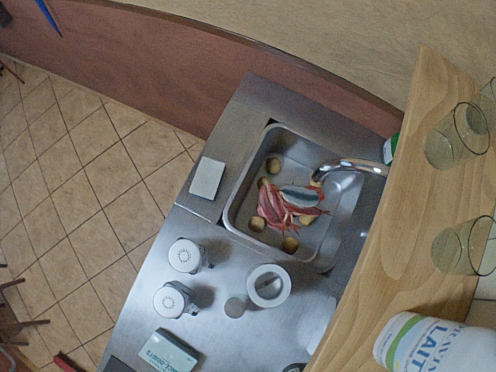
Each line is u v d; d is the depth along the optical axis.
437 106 0.406
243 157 0.801
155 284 0.729
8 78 1.918
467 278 0.345
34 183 1.709
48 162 1.741
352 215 0.769
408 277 0.348
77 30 1.033
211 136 0.815
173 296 0.603
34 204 1.677
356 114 0.797
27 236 1.628
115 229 1.651
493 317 0.267
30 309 1.518
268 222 0.915
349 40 0.562
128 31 0.911
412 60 0.508
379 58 0.561
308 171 0.966
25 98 1.861
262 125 0.821
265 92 0.846
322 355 0.328
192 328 0.705
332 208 0.940
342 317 0.339
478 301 0.319
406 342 0.261
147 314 0.710
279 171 0.942
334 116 0.832
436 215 0.367
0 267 1.503
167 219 0.766
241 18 0.655
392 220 0.366
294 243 0.880
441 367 0.182
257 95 0.844
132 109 1.760
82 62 1.372
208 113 1.307
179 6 0.695
